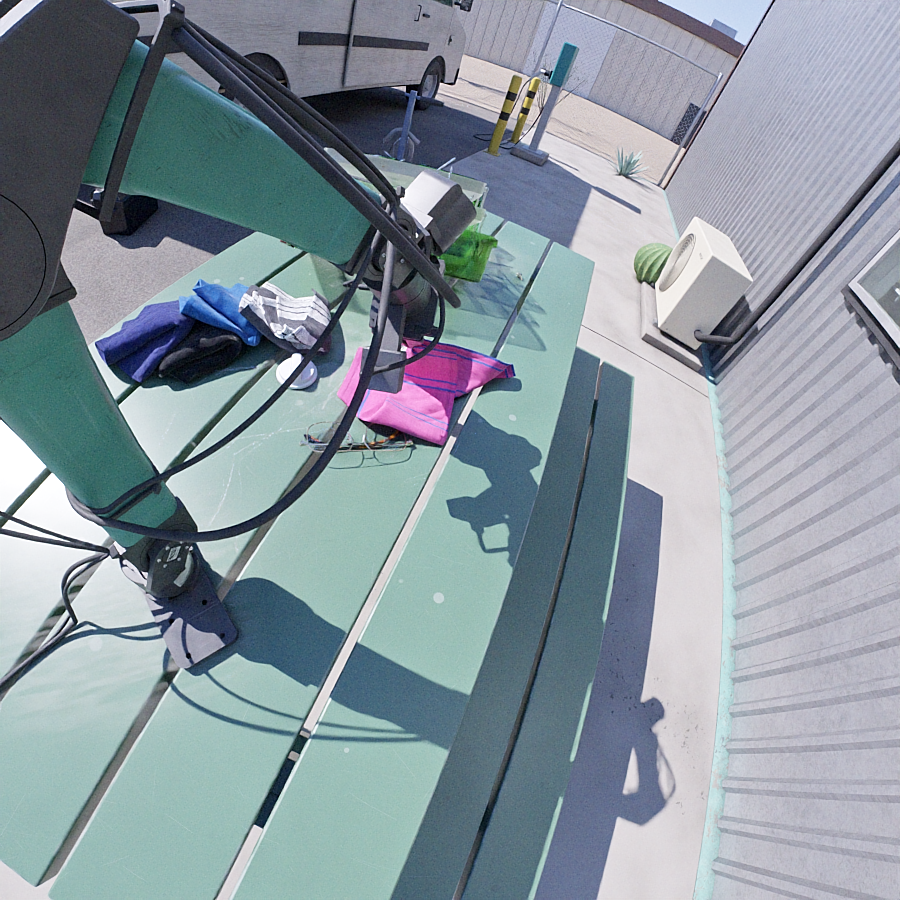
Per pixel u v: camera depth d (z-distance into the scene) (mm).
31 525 243
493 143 3854
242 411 515
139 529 195
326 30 2351
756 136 2801
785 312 1811
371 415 556
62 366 144
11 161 75
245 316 527
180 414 485
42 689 272
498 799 554
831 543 1076
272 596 400
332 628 399
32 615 303
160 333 485
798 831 685
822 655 916
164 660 330
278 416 526
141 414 468
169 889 219
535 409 659
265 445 497
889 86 1249
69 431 169
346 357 616
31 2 57
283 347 574
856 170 1414
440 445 568
